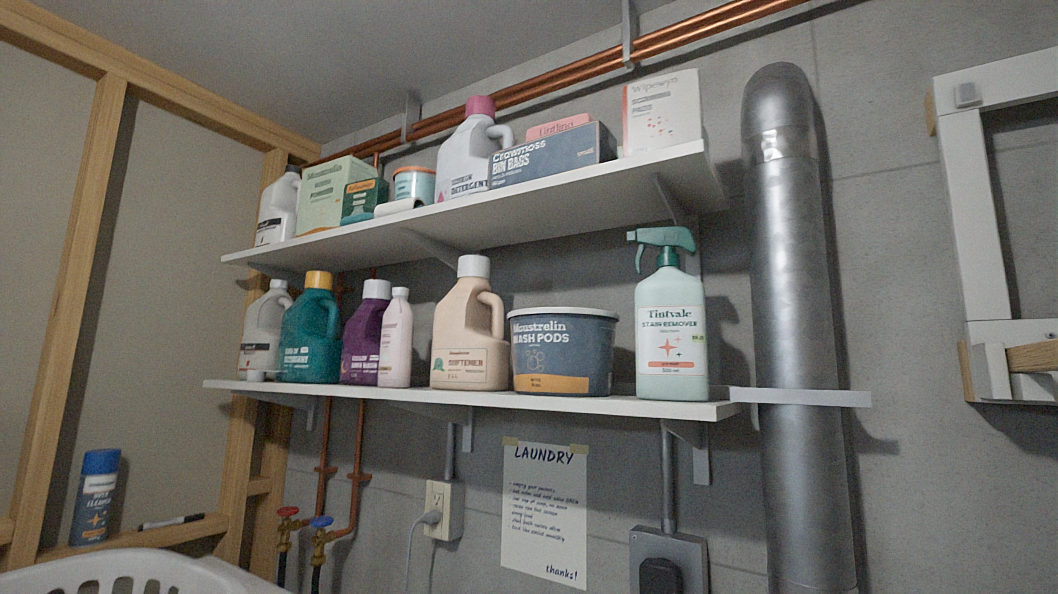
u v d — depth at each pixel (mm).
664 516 755
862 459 647
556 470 892
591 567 827
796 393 607
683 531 755
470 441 1001
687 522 754
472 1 932
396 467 1122
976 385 553
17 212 974
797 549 583
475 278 860
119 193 1123
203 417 1245
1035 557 546
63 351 966
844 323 683
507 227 873
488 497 967
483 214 806
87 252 1010
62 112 1045
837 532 574
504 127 895
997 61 588
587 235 939
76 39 1019
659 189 642
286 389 961
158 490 1149
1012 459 569
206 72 1176
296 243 1030
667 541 725
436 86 1209
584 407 597
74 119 1062
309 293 1084
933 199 650
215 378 1277
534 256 1002
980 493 579
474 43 1049
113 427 1083
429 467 1066
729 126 820
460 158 891
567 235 965
